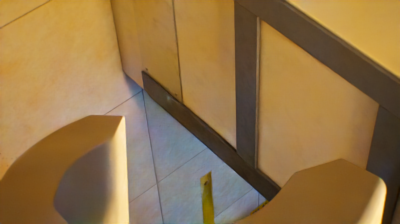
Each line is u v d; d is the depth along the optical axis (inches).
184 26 62.34
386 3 48.46
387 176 50.69
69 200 8.77
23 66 68.70
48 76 71.66
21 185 8.26
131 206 95.67
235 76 59.54
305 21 48.25
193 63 64.81
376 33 46.79
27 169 8.56
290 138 58.84
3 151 73.56
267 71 55.97
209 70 63.20
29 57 68.55
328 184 8.79
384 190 9.19
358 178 9.10
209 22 58.71
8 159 74.73
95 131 9.74
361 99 48.75
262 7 51.20
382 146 49.23
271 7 50.36
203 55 62.55
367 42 46.34
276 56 53.86
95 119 10.21
